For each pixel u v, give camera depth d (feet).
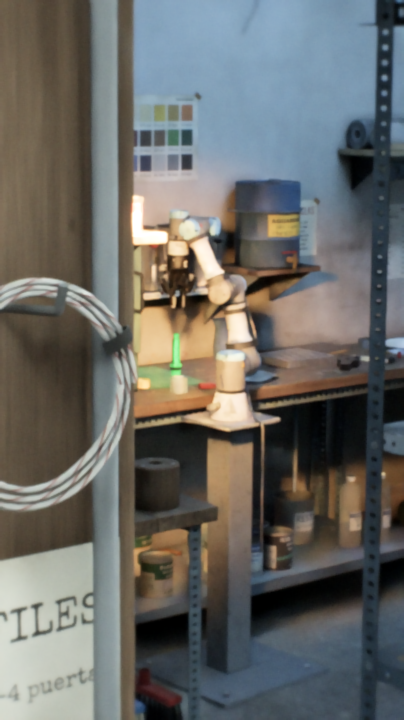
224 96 18.556
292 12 19.021
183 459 18.929
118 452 3.184
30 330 3.014
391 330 20.819
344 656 17.132
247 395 16.170
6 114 2.917
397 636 17.770
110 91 2.983
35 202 2.982
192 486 19.074
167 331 18.510
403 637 17.739
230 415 16.032
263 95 18.920
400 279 20.792
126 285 3.140
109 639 3.165
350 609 18.678
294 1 19.017
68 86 2.992
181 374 17.667
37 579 3.102
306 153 19.471
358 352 19.295
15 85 2.920
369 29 19.837
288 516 18.953
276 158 19.182
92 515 3.145
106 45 2.966
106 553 3.133
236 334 16.393
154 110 17.956
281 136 19.183
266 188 18.230
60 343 3.061
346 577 19.900
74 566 3.153
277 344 19.609
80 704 3.210
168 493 12.998
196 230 16.045
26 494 3.061
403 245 20.735
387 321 20.750
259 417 16.238
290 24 19.028
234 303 16.340
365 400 20.699
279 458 19.894
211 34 18.312
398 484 20.684
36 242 2.996
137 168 17.921
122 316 3.144
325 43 19.416
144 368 18.029
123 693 3.279
